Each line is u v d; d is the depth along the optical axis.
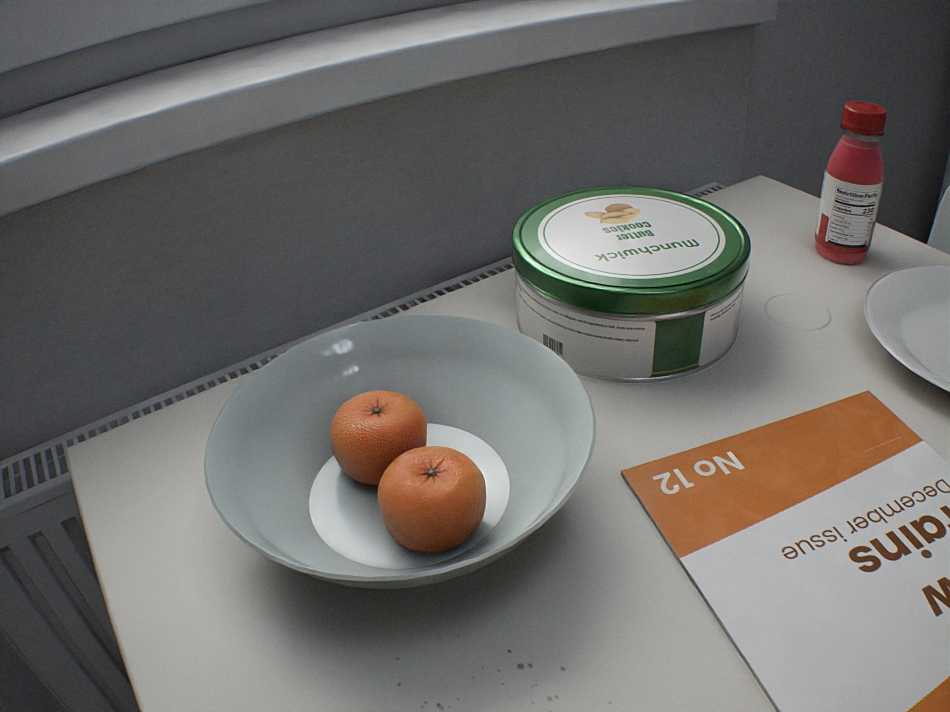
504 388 0.501
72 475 0.501
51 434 0.657
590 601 0.393
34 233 0.569
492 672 0.362
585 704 0.342
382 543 0.431
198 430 0.534
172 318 0.680
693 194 0.961
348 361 0.519
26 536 0.582
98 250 0.609
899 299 0.594
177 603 0.405
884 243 0.702
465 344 0.517
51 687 0.667
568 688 0.351
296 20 0.737
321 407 0.504
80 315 0.625
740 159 1.051
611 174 0.917
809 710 0.321
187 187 0.631
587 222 0.595
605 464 0.480
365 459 0.448
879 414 0.490
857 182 0.621
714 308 0.525
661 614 0.382
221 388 0.576
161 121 0.554
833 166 0.634
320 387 0.509
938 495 0.422
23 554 0.587
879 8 1.088
